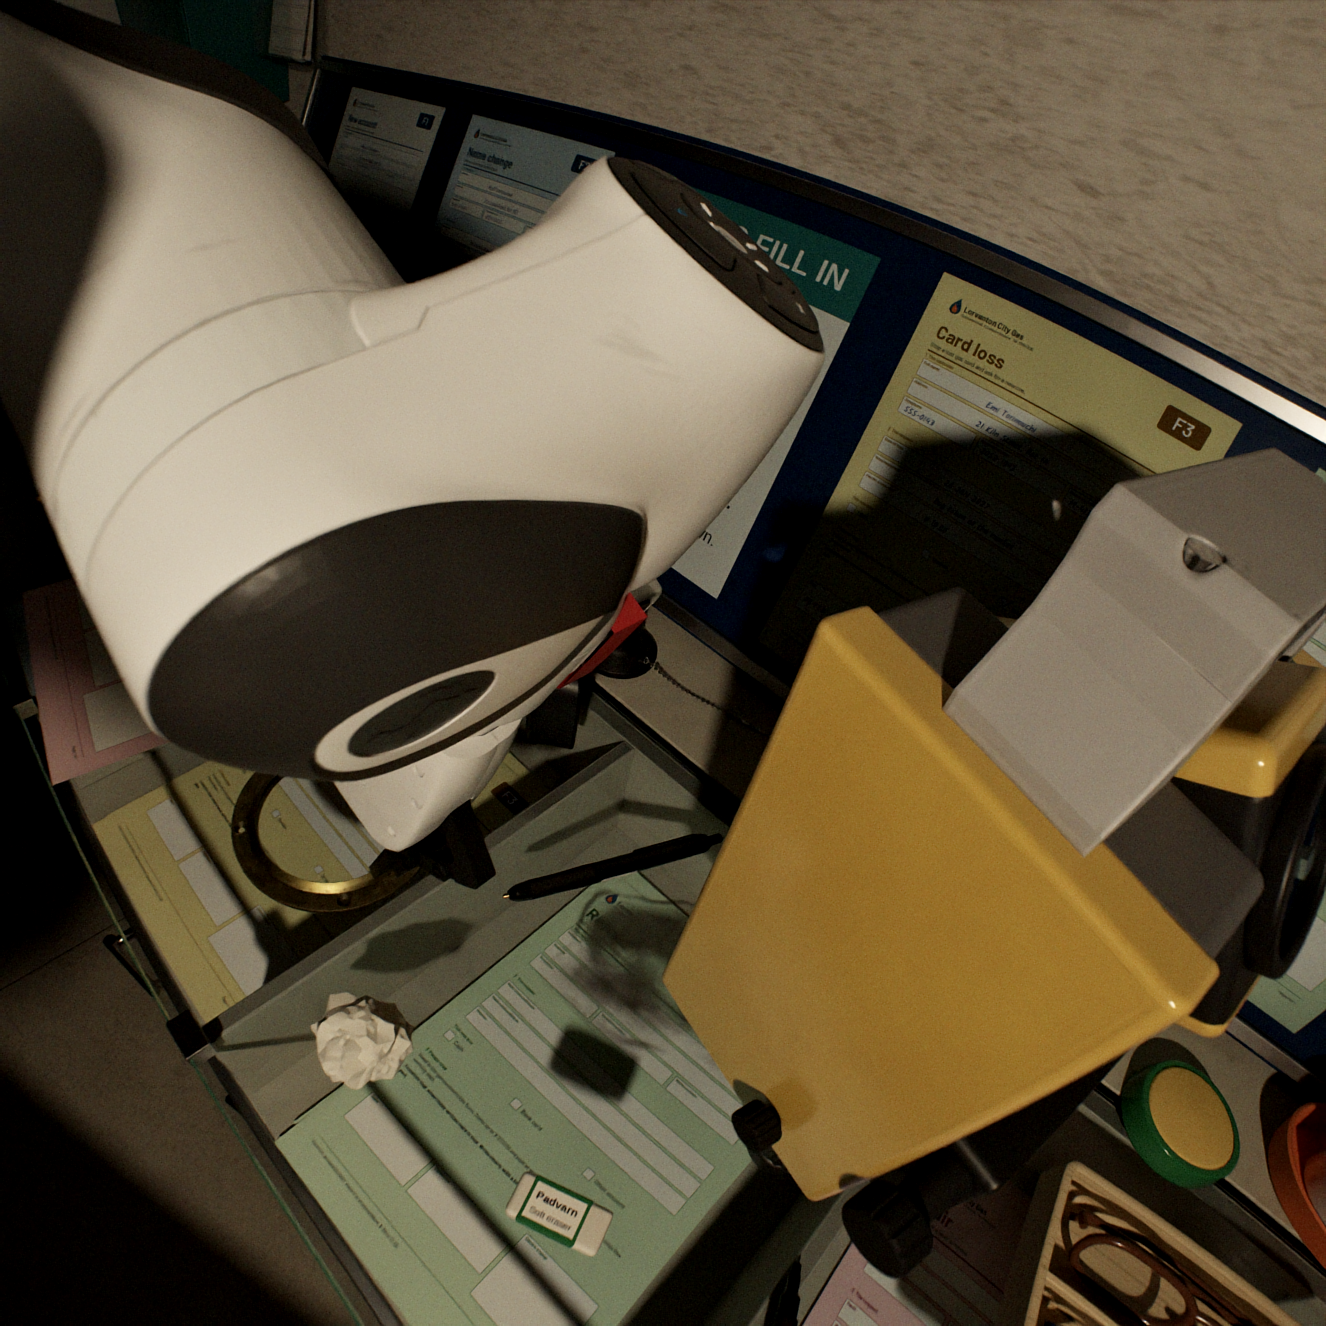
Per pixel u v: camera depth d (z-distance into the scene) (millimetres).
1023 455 453
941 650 179
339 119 794
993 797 147
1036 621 151
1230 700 121
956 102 416
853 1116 212
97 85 118
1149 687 133
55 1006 963
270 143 142
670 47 524
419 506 117
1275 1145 359
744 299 148
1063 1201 308
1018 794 148
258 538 105
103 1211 807
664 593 619
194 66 137
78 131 116
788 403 174
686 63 522
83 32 122
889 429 500
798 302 167
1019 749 147
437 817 312
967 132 421
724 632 600
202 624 105
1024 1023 147
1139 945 124
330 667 115
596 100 591
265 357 112
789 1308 275
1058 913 135
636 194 145
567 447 139
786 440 544
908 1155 193
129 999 1001
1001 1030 153
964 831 153
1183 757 128
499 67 642
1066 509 443
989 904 150
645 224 142
